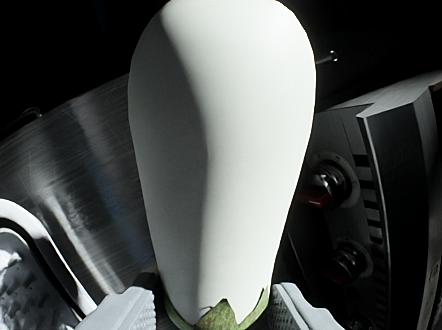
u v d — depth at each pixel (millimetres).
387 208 185
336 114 252
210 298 86
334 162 285
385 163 174
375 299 302
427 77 199
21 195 231
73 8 818
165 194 82
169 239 86
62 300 213
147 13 779
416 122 151
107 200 271
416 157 160
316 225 380
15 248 196
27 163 234
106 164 271
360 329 326
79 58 850
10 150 225
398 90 205
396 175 173
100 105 266
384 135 168
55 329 203
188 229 81
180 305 90
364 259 298
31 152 236
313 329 65
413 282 190
